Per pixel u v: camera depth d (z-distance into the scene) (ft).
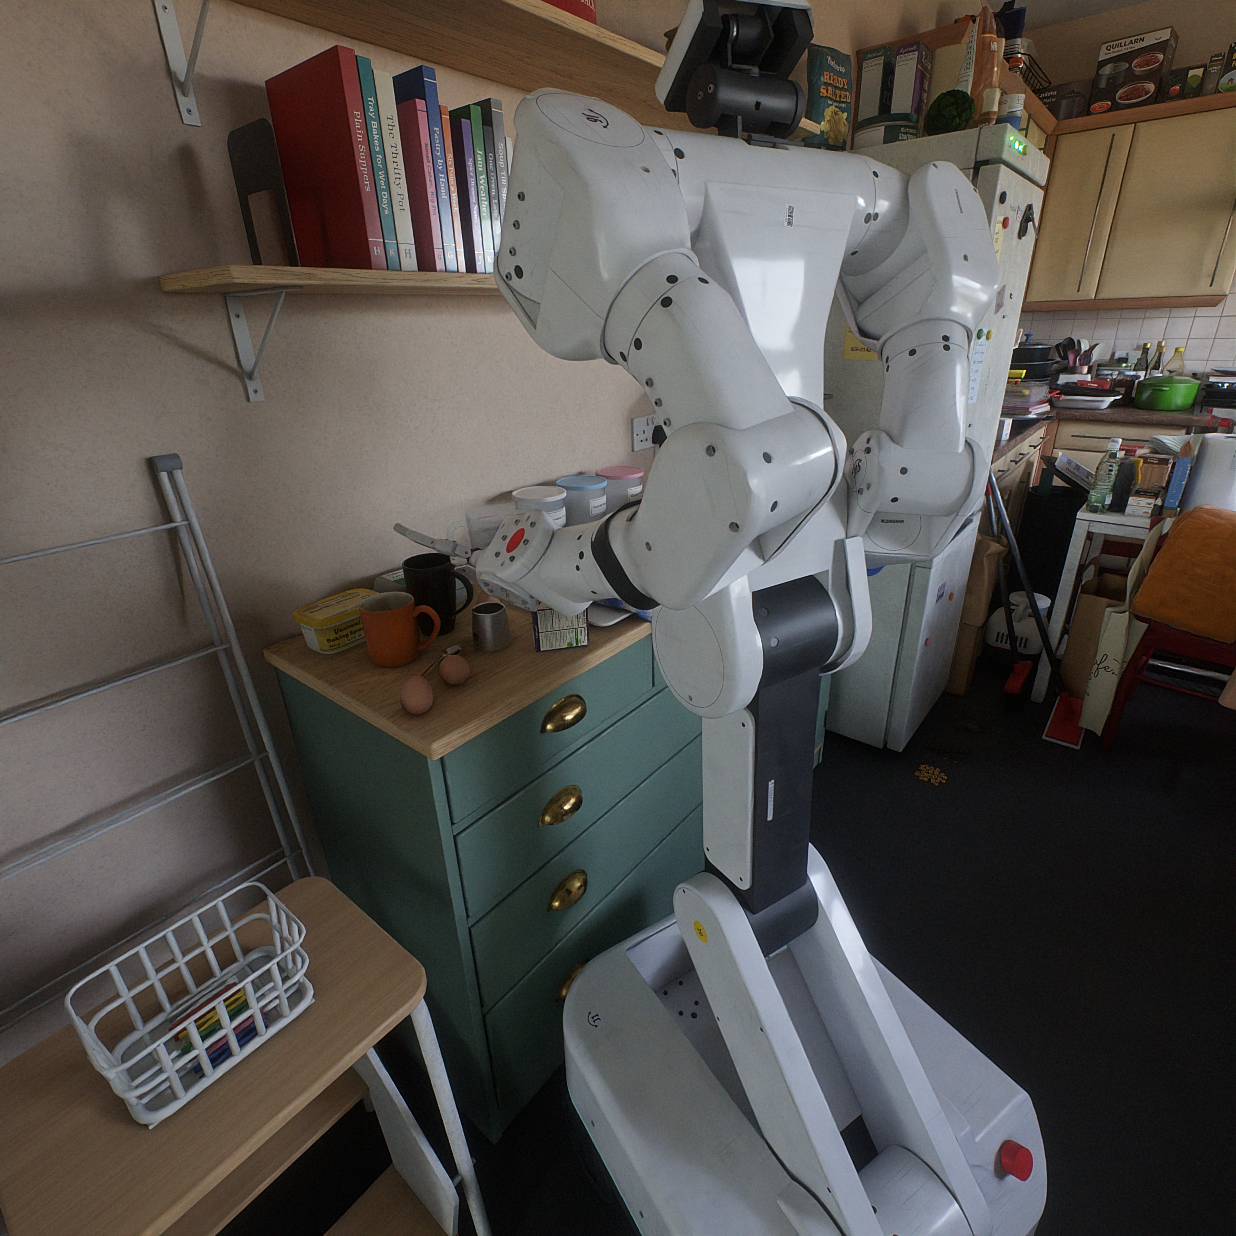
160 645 3.265
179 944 3.687
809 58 5.739
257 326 3.269
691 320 1.438
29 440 2.714
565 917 3.984
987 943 5.163
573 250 1.509
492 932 3.470
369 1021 2.533
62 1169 2.112
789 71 2.118
